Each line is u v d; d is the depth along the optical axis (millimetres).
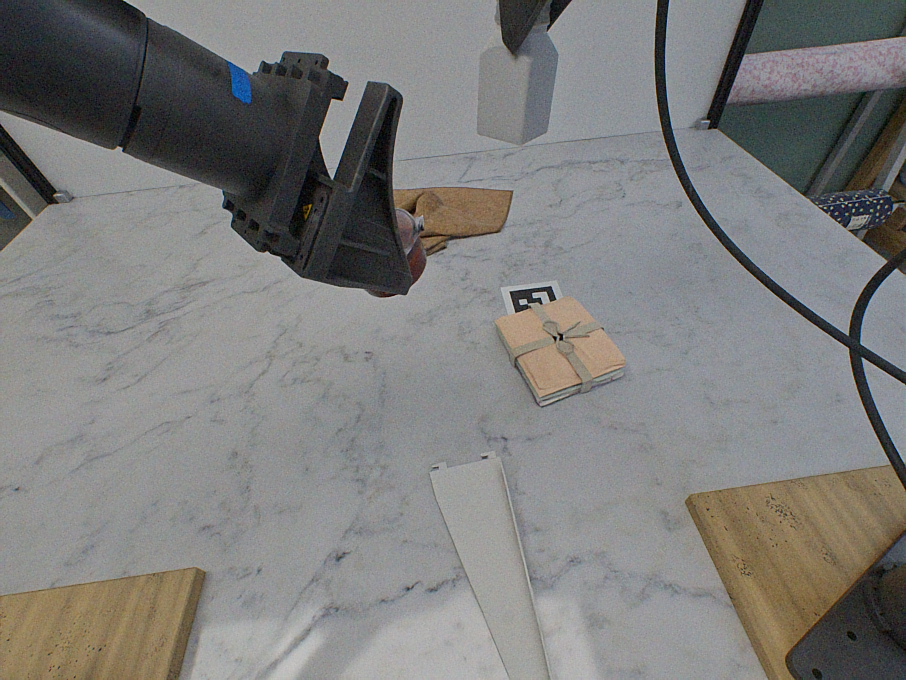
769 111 1373
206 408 485
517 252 645
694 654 312
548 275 605
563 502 391
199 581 357
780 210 678
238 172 199
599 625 327
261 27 687
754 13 743
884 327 506
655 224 673
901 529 344
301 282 628
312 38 706
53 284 661
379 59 740
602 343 483
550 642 321
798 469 398
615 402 459
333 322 567
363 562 367
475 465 413
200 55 177
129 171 826
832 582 322
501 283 600
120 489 425
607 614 331
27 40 138
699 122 879
